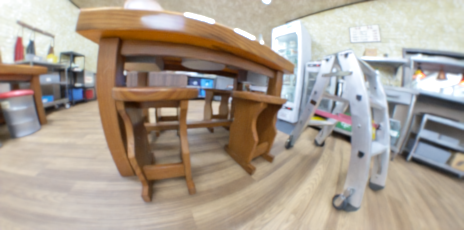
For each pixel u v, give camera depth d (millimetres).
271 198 331
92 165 246
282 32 1487
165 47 320
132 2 166
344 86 809
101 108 219
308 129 1304
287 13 1528
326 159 557
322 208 218
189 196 322
